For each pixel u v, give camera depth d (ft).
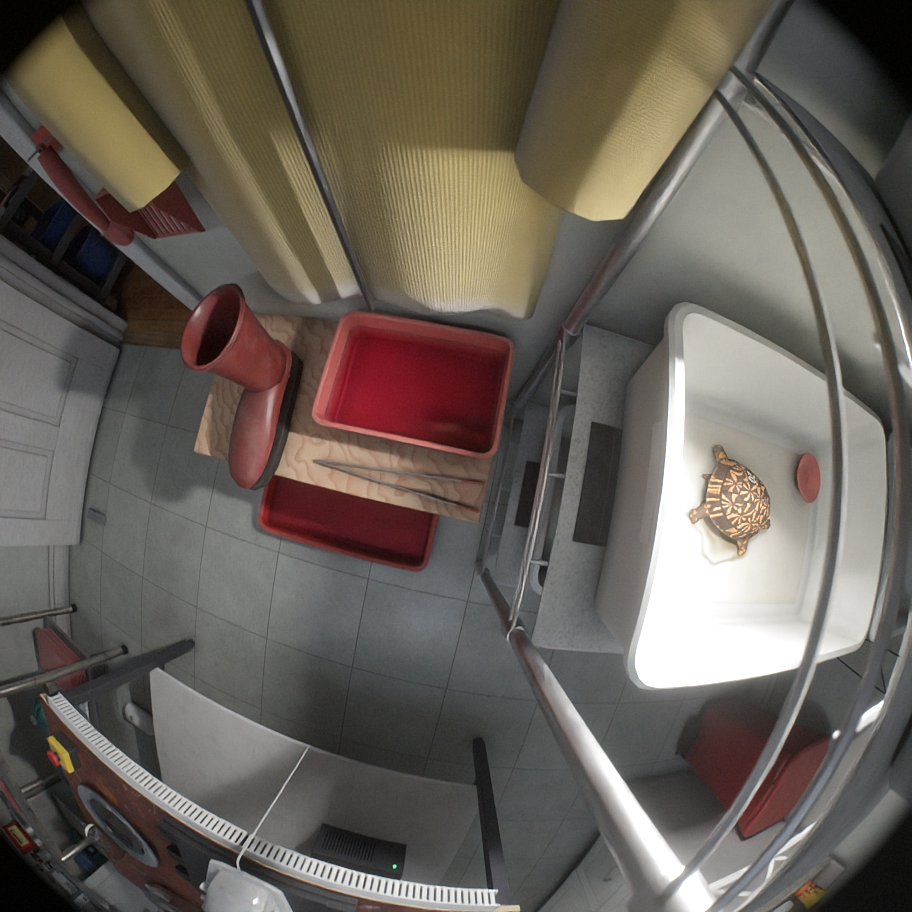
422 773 3.055
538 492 1.572
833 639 0.919
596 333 1.580
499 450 3.562
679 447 0.931
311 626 3.314
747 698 3.042
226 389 2.236
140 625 3.252
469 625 3.323
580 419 1.521
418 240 0.827
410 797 2.353
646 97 0.263
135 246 1.334
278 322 2.302
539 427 2.922
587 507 1.460
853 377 1.067
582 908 1.671
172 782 2.240
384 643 3.296
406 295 1.119
